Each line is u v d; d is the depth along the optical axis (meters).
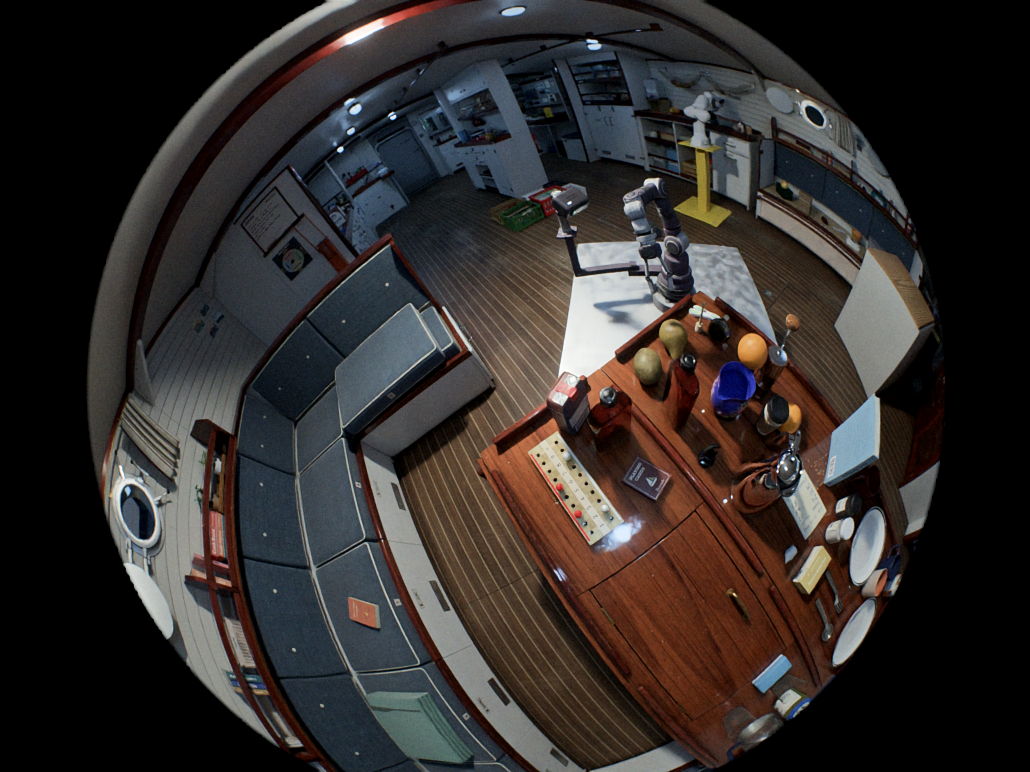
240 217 1.009
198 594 0.283
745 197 1.762
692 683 0.263
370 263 1.326
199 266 0.885
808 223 1.167
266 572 0.732
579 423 0.664
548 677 0.837
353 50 0.306
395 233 4.050
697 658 0.303
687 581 0.423
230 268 1.191
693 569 0.432
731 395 0.572
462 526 1.398
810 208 1.086
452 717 0.497
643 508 0.543
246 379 1.292
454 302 2.351
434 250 3.059
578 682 0.781
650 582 0.454
